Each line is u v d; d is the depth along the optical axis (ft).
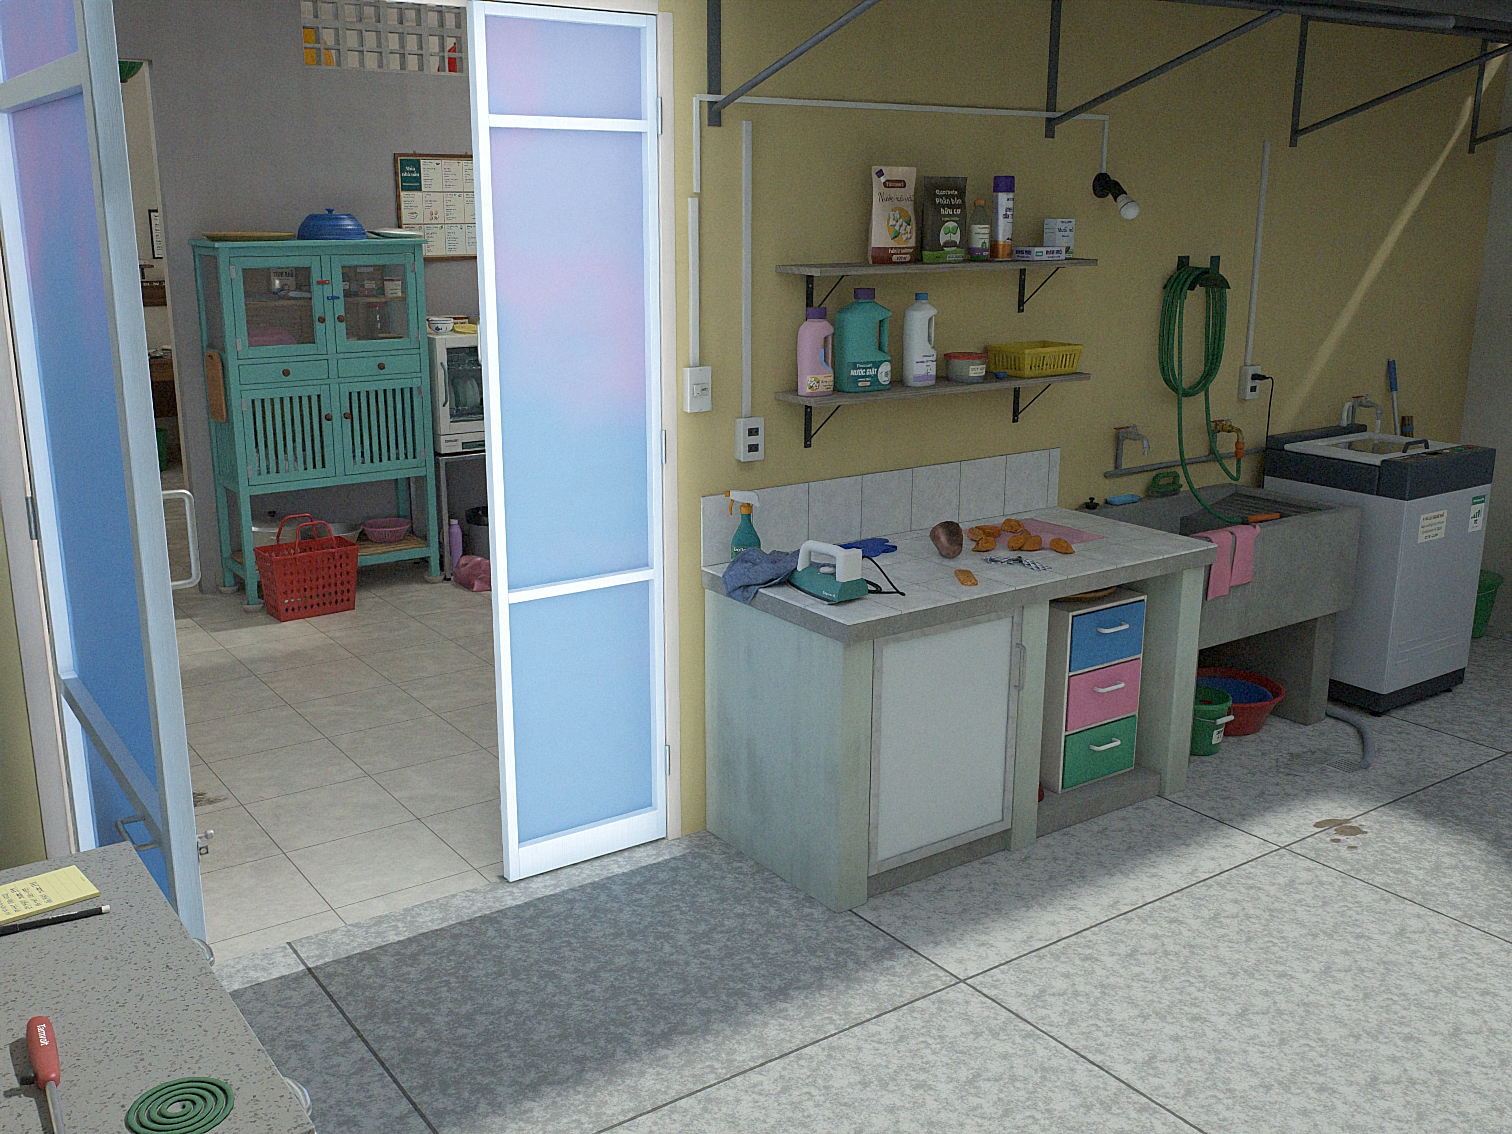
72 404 8.523
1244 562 14.869
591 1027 10.511
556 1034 10.421
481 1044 10.295
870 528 14.196
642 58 11.827
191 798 7.321
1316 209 17.394
